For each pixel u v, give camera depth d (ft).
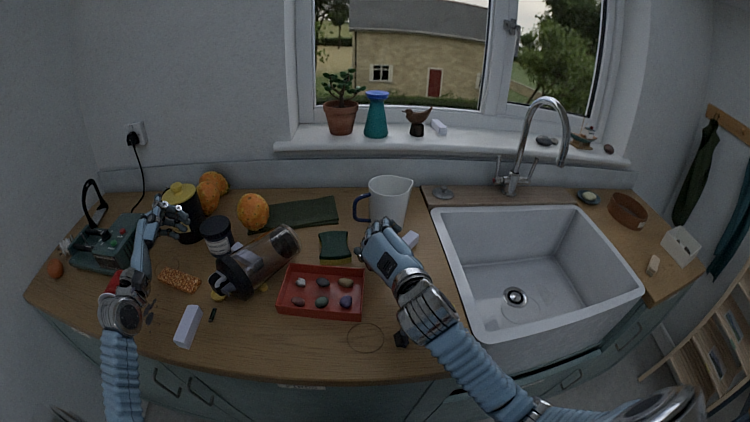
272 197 2.761
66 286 1.440
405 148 2.714
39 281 1.355
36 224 1.530
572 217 2.746
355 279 1.906
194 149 2.693
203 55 2.158
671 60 1.984
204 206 2.281
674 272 1.640
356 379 1.301
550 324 1.505
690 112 2.405
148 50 2.014
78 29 1.605
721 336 1.397
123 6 1.657
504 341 1.455
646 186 3.281
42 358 1.162
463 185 2.972
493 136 3.045
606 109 3.082
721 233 2.013
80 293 1.436
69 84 1.862
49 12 1.093
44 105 1.516
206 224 1.958
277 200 2.718
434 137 2.884
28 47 0.995
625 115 2.768
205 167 2.710
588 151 2.974
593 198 2.745
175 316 1.507
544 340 1.575
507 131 3.262
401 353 1.438
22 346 0.924
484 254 2.954
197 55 2.148
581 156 2.818
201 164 2.687
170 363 1.286
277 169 2.782
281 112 2.562
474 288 2.745
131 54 1.990
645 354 3.158
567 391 3.149
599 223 2.437
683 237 1.957
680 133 2.662
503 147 2.771
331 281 1.885
